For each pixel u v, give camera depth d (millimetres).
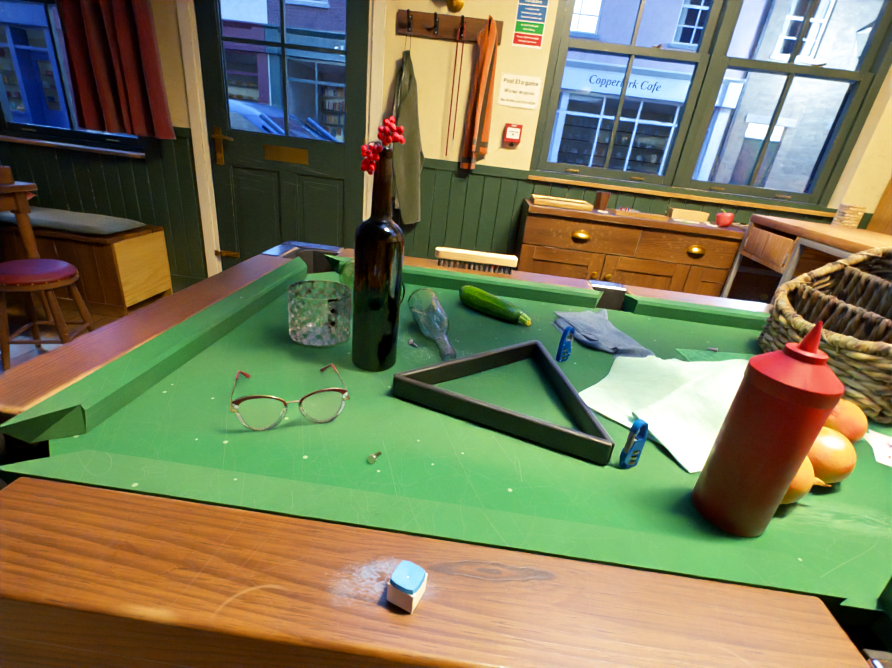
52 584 313
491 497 495
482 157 2460
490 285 1162
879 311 866
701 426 626
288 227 2716
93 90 2322
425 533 391
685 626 338
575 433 570
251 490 413
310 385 667
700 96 2328
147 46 2221
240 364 700
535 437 592
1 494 377
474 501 487
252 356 728
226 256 2826
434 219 2620
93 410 517
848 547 487
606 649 315
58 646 341
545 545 393
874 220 2378
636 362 751
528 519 419
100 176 2684
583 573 371
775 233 2076
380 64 2306
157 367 616
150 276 2726
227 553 351
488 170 2478
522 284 1161
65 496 383
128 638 312
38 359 575
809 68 2254
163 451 503
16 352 2109
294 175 2588
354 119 2438
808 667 320
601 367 841
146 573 328
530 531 406
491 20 2122
